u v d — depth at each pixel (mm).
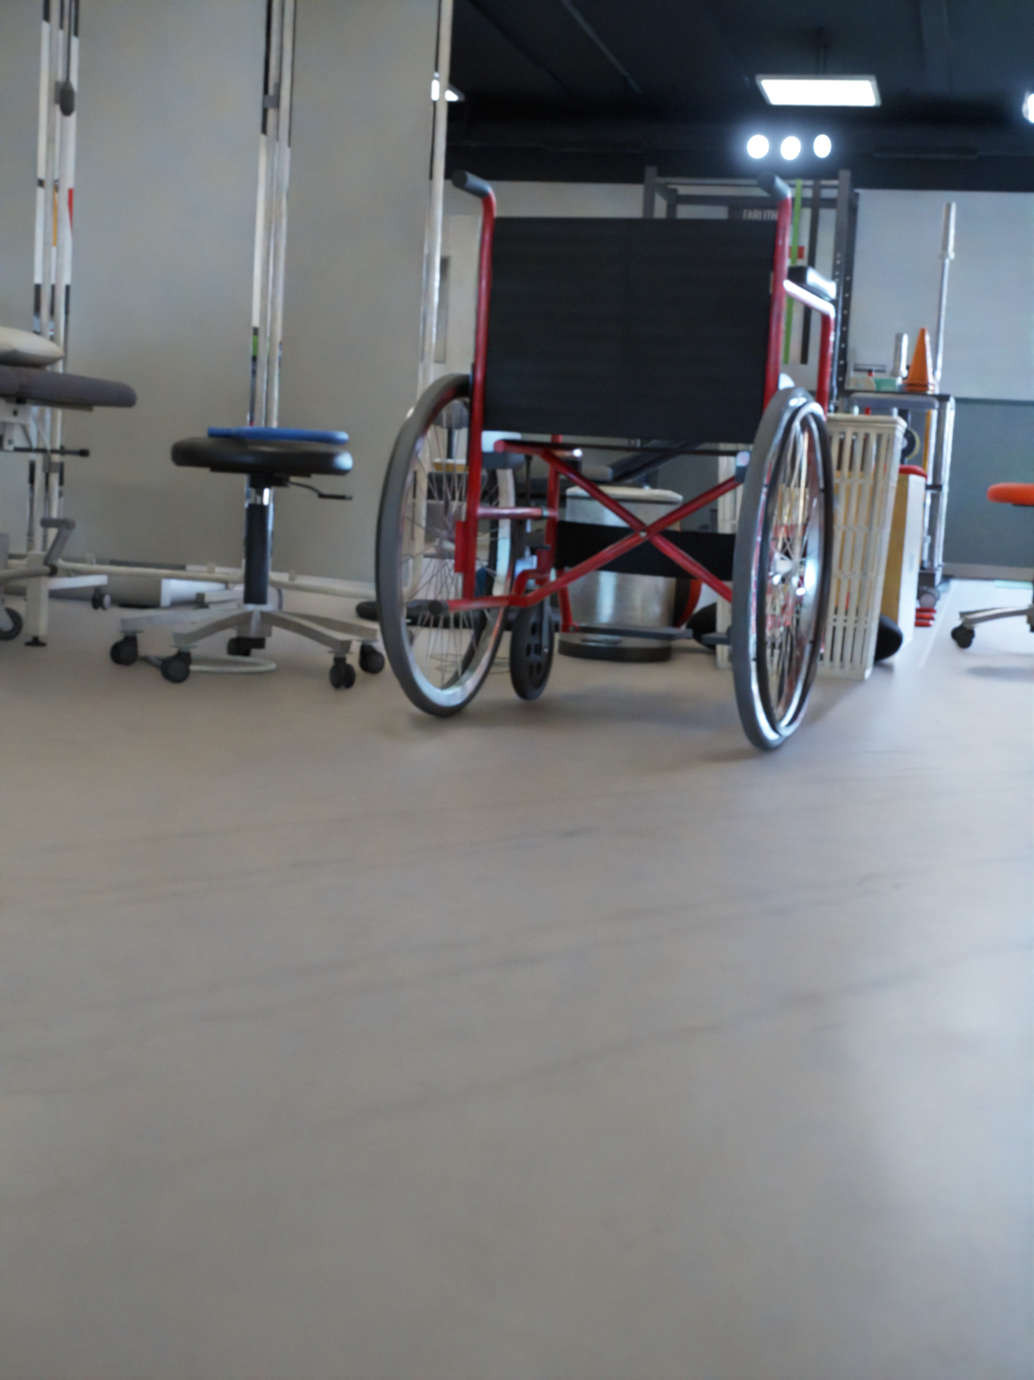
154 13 4966
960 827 2557
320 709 3420
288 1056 1391
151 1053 1379
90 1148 1182
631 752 3098
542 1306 993
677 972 1699
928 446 8640
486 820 2402
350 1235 1071
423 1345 941
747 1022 1551
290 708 3410
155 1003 1507
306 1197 1123
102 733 2965
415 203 4585
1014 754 3356
